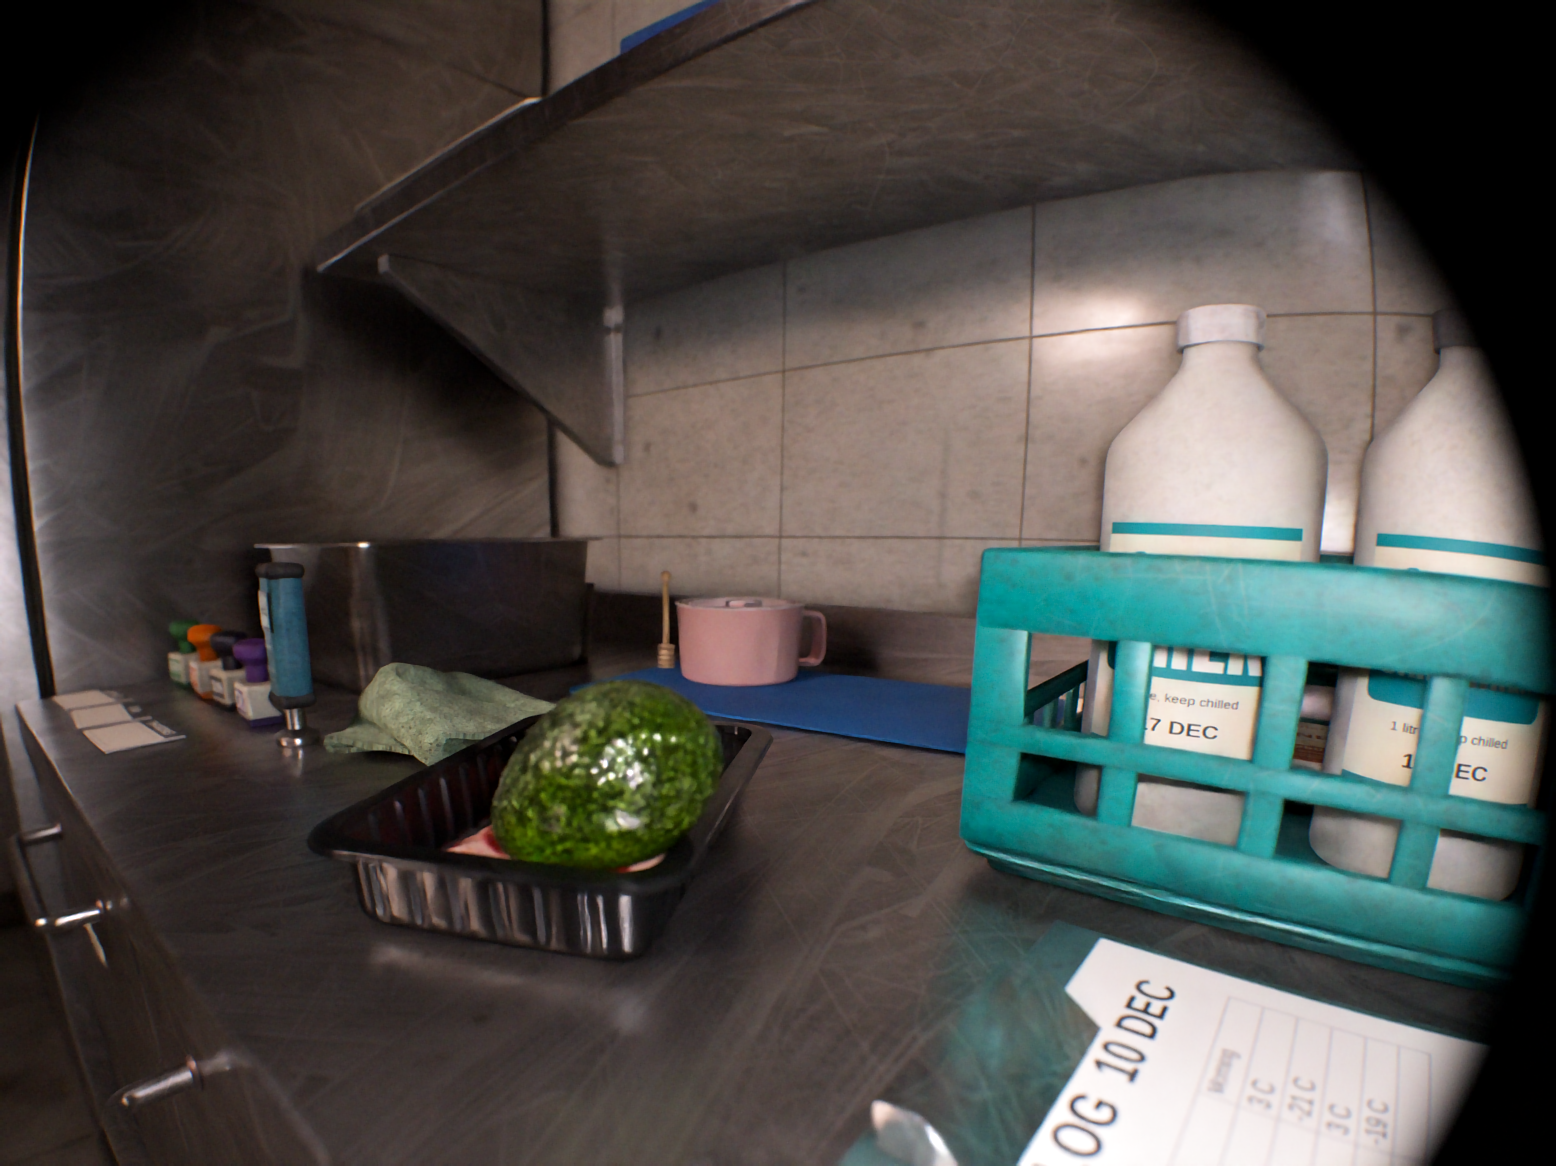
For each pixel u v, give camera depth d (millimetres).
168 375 798
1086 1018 230
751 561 1000
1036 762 411
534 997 261
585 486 1192
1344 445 564
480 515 1134
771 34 442
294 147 845
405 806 343
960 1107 184
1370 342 533
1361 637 236
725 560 1029
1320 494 293
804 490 928
